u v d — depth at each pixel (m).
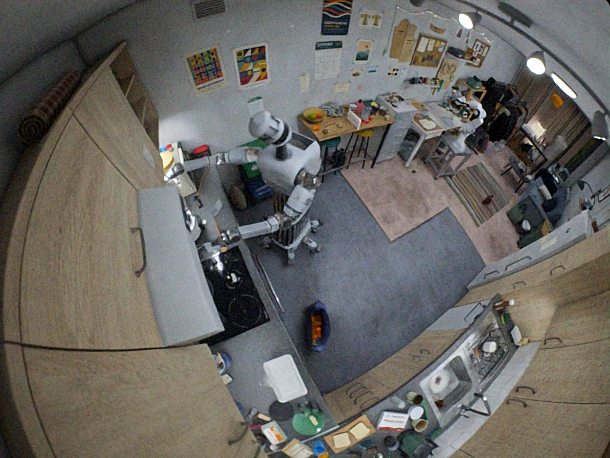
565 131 1.994
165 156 1.369
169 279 0.571
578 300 0.533
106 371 0.229
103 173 0.458
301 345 1.989
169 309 0.523
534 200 2.136
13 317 0.091
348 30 1.340
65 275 0.232
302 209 1.229
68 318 0.203
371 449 0.849
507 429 0.361
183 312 0.539
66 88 0.347
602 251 0.355
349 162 2.820
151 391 0.311
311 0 0.996
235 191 2.401
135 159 0.729
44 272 0.182
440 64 1.991
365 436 0.908
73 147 0.318
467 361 1.079
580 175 2.006
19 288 0.120
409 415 0.947
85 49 0.550
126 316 0.373
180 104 1.389
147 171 0.841
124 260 0.460
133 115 0.789
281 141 1.003
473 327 1.186
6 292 0.091
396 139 2.610
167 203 0.710
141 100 1.135
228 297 1.309
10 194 0.199
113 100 0.572
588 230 0.609
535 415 0.291
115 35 0.622
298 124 2.220
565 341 0.445
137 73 0.962
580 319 0.422
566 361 0.348
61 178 0.268
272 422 0.947
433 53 1.773
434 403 0.975
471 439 0.473
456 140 2.362
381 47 1.597
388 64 1.835
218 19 0.921
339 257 2.386
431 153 2.825
